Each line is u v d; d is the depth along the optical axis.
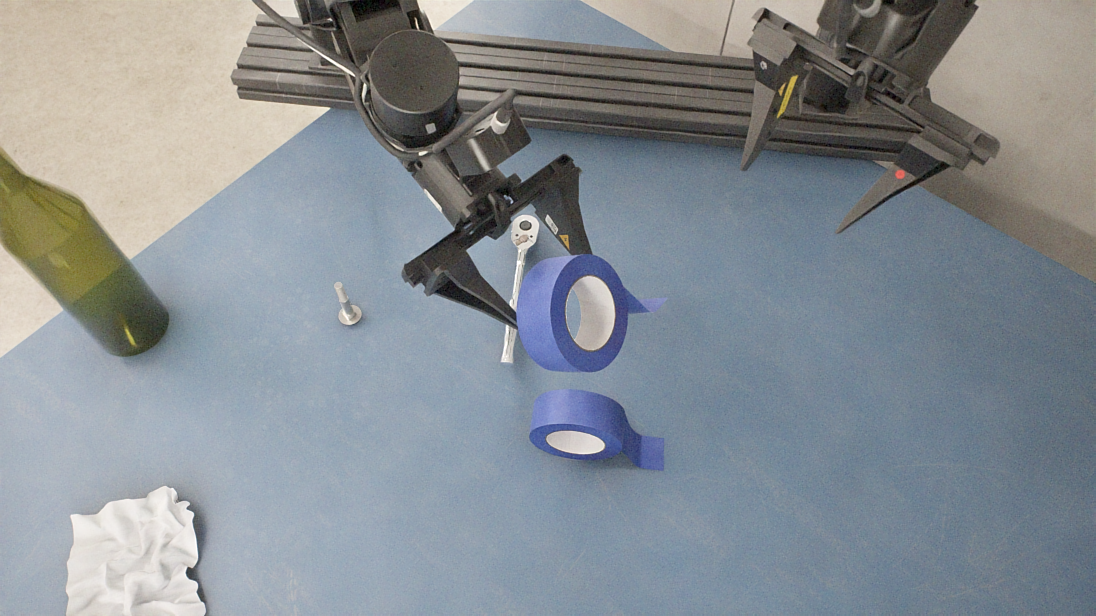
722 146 1.026
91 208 1.947
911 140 0.476
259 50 1.048
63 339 0.877
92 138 2.060
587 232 0.956
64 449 0.813
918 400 0.850
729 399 0.848
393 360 0.868
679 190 0.989
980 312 0.905
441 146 0.557
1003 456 0.819
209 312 0.896
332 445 0.818
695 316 0.899
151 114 2.104
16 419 0.829
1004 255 0.945
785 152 1.022
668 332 0.888
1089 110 0.973
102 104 2.120
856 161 1.016
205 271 0.923
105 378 0.854
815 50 0.513
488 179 0.616
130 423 0.828
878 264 0.937
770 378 0.861
